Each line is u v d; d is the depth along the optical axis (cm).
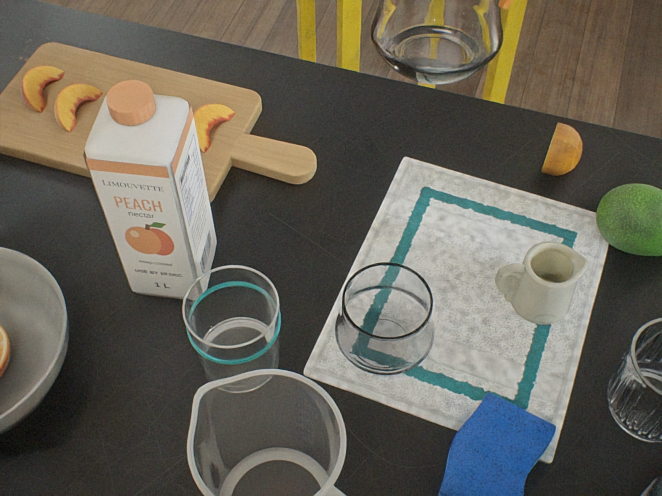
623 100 228.7
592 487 71.4
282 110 97.7
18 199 89.8
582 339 79.4
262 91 99.6
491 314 81.0
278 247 86.1
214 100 96.1
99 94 96.5
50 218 88.3
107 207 71.4
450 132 95.7
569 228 87.2
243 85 100.2
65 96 93.7
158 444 73.5
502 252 85.4
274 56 103.2
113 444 73.5
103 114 67.0
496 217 88.0
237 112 95.0
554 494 71.0
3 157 93.3
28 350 77.7
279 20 248.0
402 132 95.7
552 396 75.9
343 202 89.6
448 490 68.4
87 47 104.1
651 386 67.0
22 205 89.3
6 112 94.9
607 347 79.3
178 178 68.5
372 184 91.1
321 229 87.5
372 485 71.4
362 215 88.6
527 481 71.7
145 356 78.7
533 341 79.2
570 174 92.0
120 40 104.9
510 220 87.8
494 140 95.0
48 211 88.8
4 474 71.9
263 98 98.9
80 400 76.0
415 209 88.6
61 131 93.2
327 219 88.3
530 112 97.6
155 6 251.7
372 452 73.2
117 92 65.4
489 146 94.5
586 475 72.0
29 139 92.5
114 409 75.5
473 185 90.6
